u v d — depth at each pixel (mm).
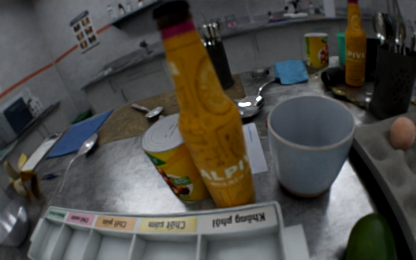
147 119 503
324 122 201
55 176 400
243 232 168
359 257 88
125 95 1908
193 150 151
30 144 1290
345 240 135
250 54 1628
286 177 180
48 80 2105
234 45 1584
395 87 197
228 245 175
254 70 506
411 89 180
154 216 205
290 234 143
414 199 111
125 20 1955
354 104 305
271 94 427
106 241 206
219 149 144
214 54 462
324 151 131
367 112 274
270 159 268
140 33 2075
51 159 508
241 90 484
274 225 160
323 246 141
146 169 328
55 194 331
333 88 357
